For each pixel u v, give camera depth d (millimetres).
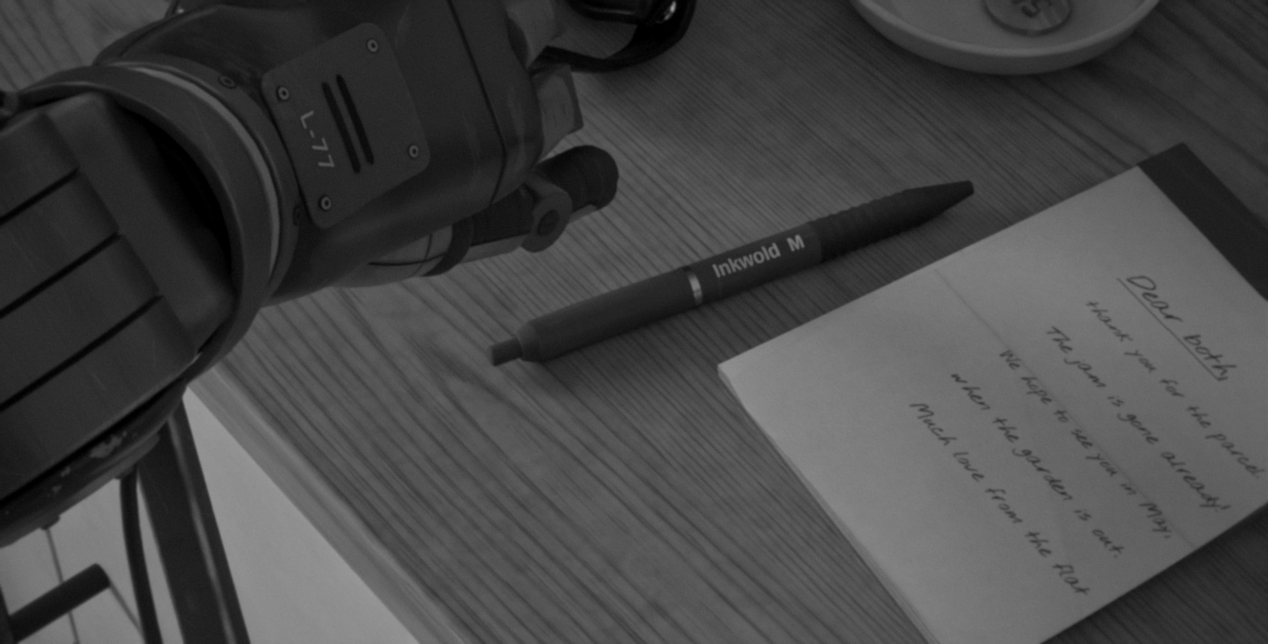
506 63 643
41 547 1011
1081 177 767
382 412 714
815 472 695
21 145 491
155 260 538
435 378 721
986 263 738
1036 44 792
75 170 507
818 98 784
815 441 701
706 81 788
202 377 733
